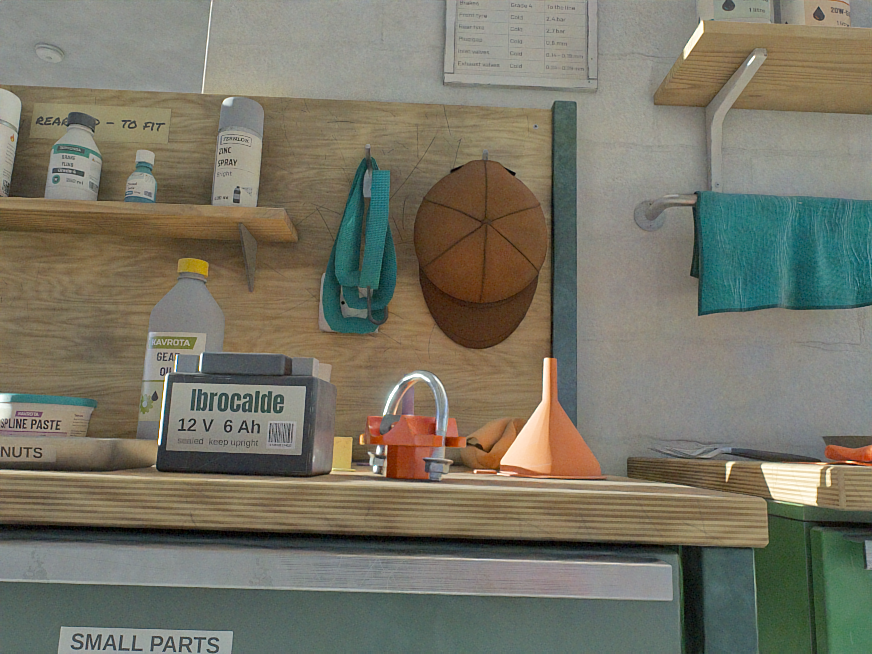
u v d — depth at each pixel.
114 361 0.933
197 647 0.396
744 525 0.413
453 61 1.049
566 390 0.932
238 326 0.946
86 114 0.927
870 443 0.820
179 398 0.485
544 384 0.643
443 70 1.059
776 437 0.973
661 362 0.988
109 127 0.991
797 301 0.935
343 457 0.621
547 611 0.405
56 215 0.883
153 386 0.780
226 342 0.941
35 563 0.377
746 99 1.032
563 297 0.955
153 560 0.379
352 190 0.930
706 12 0.951
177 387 0.486
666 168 1.041
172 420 0.482
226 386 0.484
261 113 0.940
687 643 0.436
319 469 0.493
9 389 0.922
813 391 0.987
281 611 0.401
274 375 0.486
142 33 2.837
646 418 0.973
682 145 1.048
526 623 0.404
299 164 0.990
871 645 0.479
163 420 0.483
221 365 0.487
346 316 0.942
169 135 0.992
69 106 0.995
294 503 0.408
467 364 0.945
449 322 0.939
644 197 1.032
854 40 0.878
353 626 0.401
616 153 1.043
